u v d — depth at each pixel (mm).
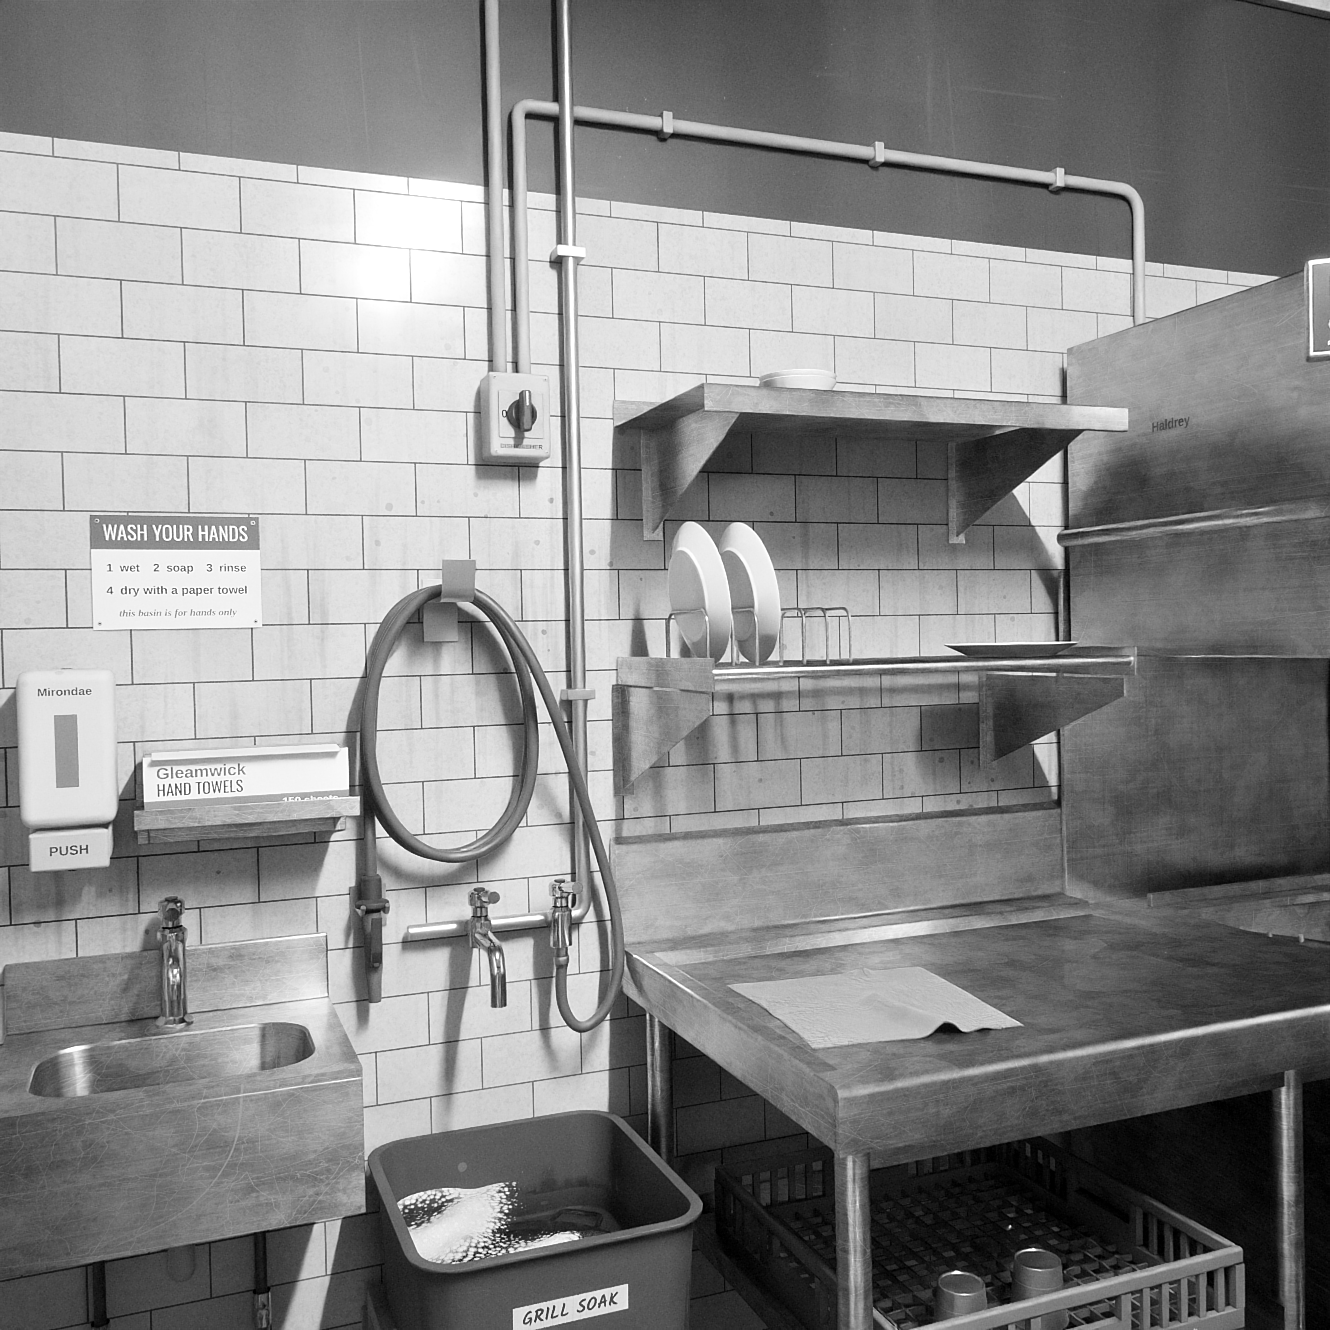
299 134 1757
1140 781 2263
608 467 1929
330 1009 1710
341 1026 1633
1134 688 2256
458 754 1848
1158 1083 1440
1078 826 2214
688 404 1747
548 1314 1475
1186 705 2300
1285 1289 1574
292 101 1753
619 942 1872
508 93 1866
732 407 1619
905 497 2123
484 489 1858
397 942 1818
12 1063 1514
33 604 1641
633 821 1949
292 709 1761
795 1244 1616
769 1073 1434
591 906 1926
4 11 1622
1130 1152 2069
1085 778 2218
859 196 2085
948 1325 1418
